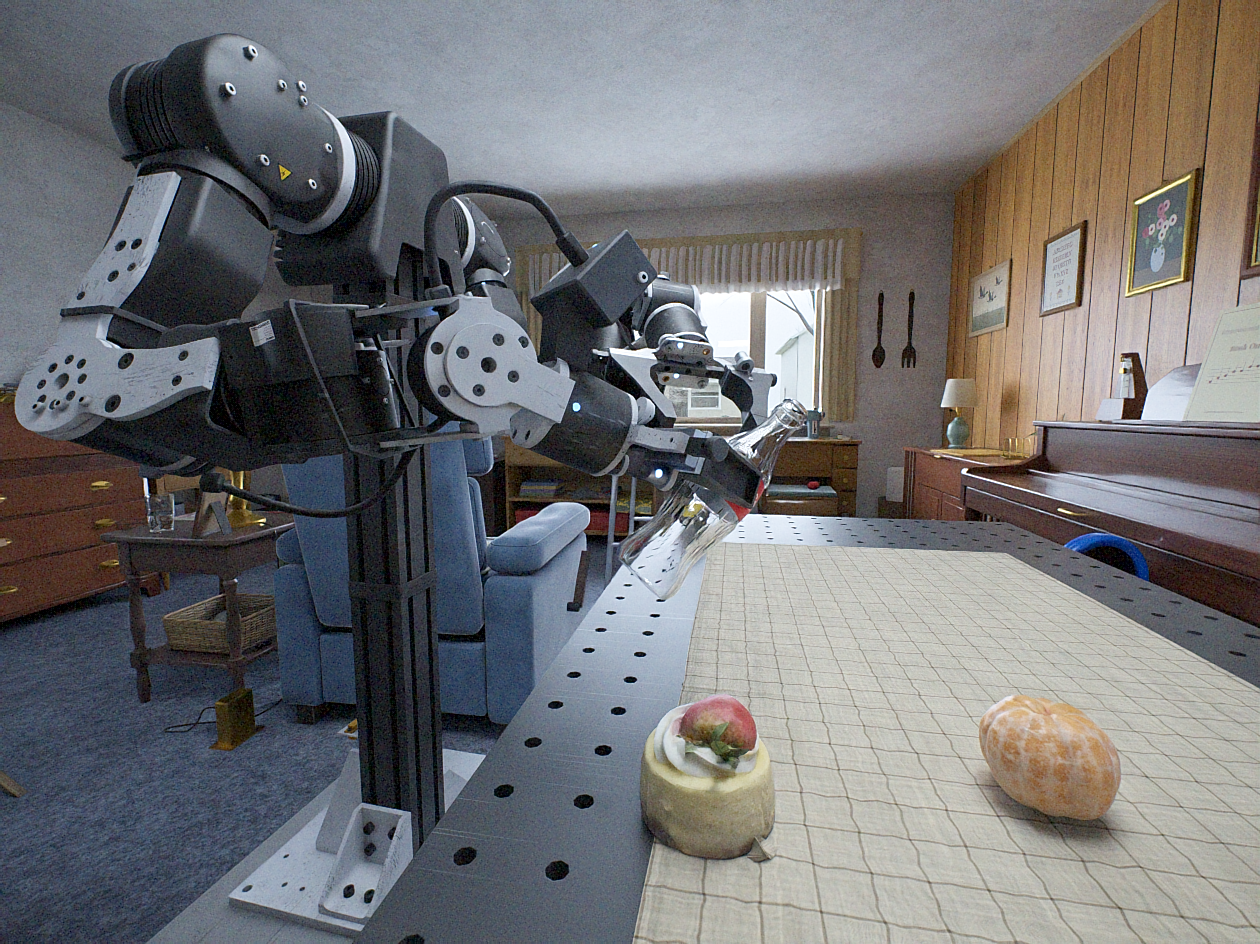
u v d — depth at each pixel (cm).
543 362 32.7
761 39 217.6
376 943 24.5
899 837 30.3
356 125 49.4
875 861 28.7
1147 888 27.0
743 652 53.2
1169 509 130.9
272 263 416.1
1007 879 27.5
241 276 36.9
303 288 447.0
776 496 324.5
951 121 280.5
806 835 30.4
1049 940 24.4
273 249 416.8
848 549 91.7
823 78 243.5
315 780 144.9
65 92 252.3
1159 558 115.4
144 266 32.7
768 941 24.4
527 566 153.0
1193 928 24.9
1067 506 143.5
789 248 383.7
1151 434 151.9
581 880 27.7
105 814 133.0
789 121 280.0
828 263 379.8
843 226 384.4
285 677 166.4
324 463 144.2
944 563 83.4
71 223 287.9
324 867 59.0
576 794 33.9
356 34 213.9
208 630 181.9
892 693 45.5
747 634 57.5
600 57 228.4
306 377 27.7
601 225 411.4
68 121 277.6
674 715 33.6
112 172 306.8
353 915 52.7
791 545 94.6
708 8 200.6
